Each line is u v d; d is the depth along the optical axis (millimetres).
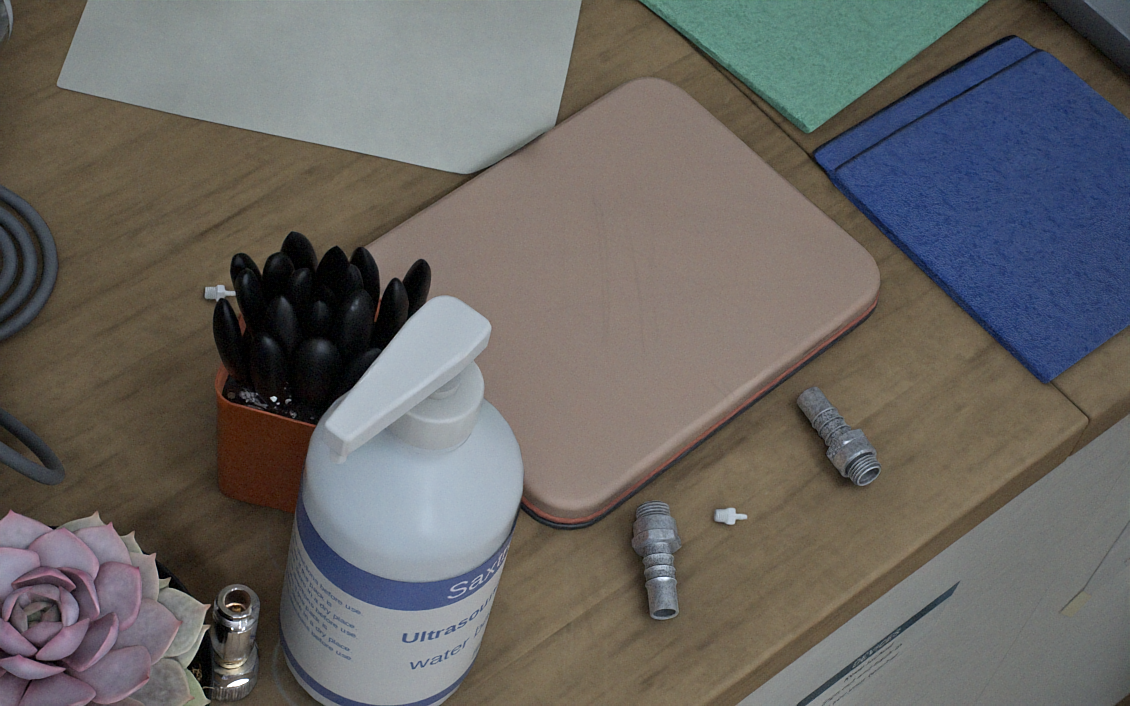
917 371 1060
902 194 1109
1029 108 1153
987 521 1140
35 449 941
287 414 922
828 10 1167
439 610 855
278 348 895
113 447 971
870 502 1016
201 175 1055
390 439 821
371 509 822
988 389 1061
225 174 1058
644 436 998
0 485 953
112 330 1002
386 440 823
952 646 1298
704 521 997
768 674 987
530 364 1009
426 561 827
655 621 967
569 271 1040
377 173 1072
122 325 1004
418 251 1032
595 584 972
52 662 800
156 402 986
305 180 1063
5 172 1039
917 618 1185
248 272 900
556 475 980
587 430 995
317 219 1052
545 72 1121
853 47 1156
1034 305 1085
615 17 1150
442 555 827
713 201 1075
